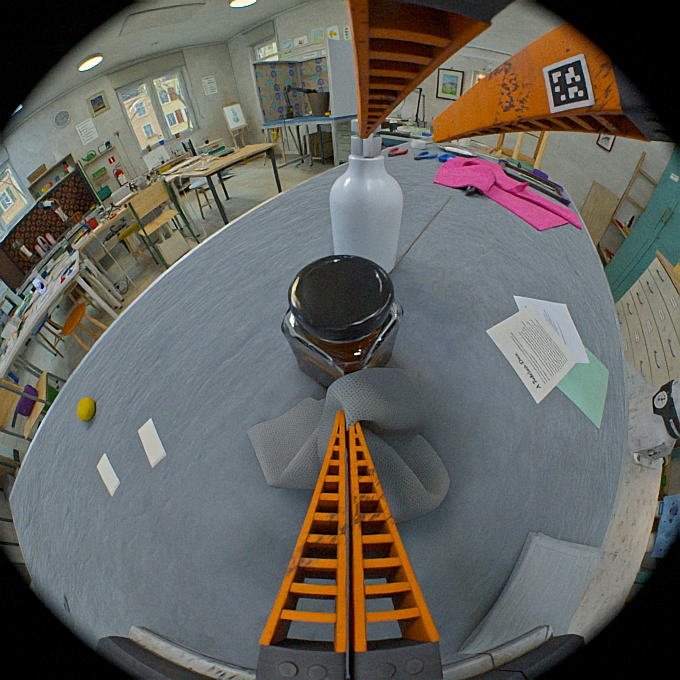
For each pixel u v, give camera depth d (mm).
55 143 967
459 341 222
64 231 1679
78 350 1449
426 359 214
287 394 206
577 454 138
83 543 101
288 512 150
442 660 57
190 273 321
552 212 403
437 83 1589
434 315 242
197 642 68
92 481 149
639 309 681
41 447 159
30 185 910
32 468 135
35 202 1124
